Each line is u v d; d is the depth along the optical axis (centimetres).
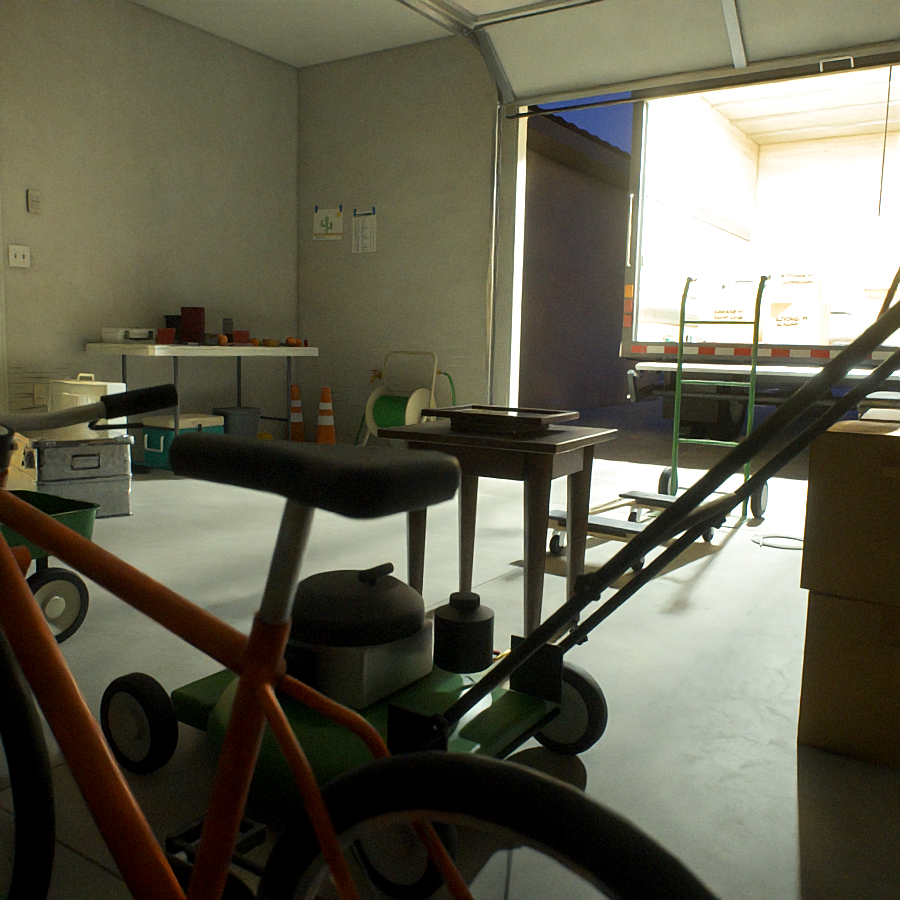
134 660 207.1
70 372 484.8
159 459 502.5
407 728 128.1
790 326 647.1
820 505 166.0
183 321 503.2
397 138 569.8
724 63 442.8
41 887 94.3
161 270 530.3
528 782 57.0
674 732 175.6
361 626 145.1
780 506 432.9
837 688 166.7
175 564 294.9
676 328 718.5
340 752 135.5
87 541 84.9
